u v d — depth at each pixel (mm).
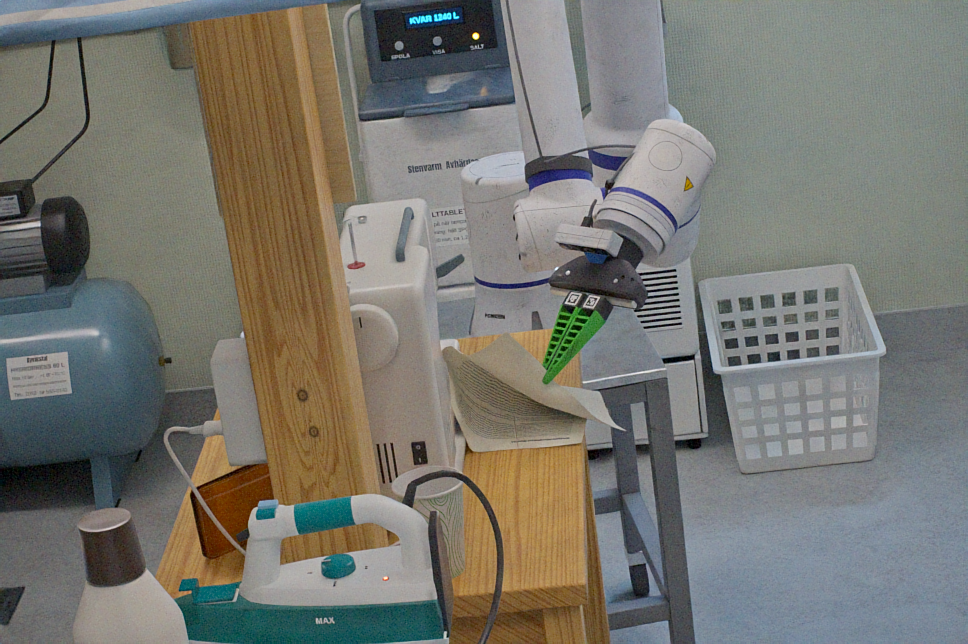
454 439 2585
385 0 4158
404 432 2463
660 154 2748
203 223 4657
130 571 1701
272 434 2144
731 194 4591
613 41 3148
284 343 2109
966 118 4512
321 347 2109
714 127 4540
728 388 4159
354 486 2160
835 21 4450
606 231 2674
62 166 4622
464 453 2639
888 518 3981
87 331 4348
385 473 2482
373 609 2019
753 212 4603
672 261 2915
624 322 3431
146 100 4564
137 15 1544
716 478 4244
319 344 2108
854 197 4583
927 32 4450
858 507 4041
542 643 2385
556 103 2895
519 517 2493
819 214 4600
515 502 2533
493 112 3998
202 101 2072
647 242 2723
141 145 4599
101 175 4626
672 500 3305
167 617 1718
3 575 4251
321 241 2070
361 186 4614
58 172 4627
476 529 2479
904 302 4663
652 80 3195
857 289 4437
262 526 1959
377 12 4158
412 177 4048
